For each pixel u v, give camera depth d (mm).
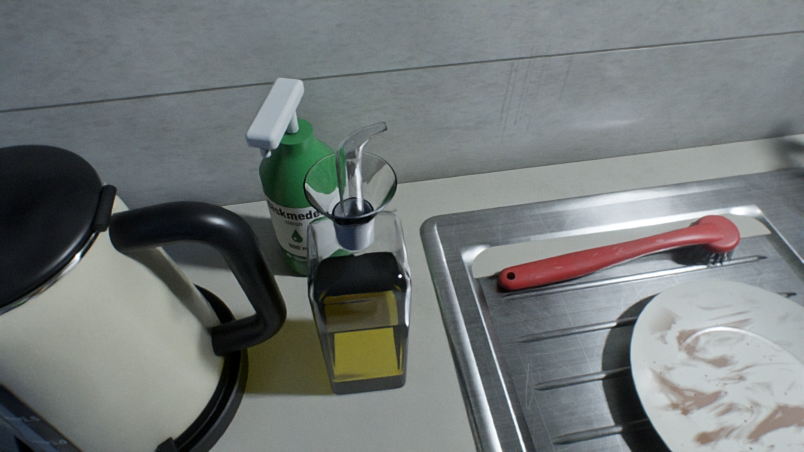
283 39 411
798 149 607
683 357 431
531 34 448
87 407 291
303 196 397
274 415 403
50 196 256
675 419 391
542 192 561
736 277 492
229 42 405
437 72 462
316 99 463
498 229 524
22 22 365
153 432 338
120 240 267
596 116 540
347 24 411
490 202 551
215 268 495
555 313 467
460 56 453
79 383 276
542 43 457
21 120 426
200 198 534
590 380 424
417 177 567
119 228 267
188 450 365
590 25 451
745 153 603
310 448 387
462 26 430
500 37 445
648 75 508
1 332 233
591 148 579
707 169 585
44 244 238
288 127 379
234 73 427
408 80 464
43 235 241
